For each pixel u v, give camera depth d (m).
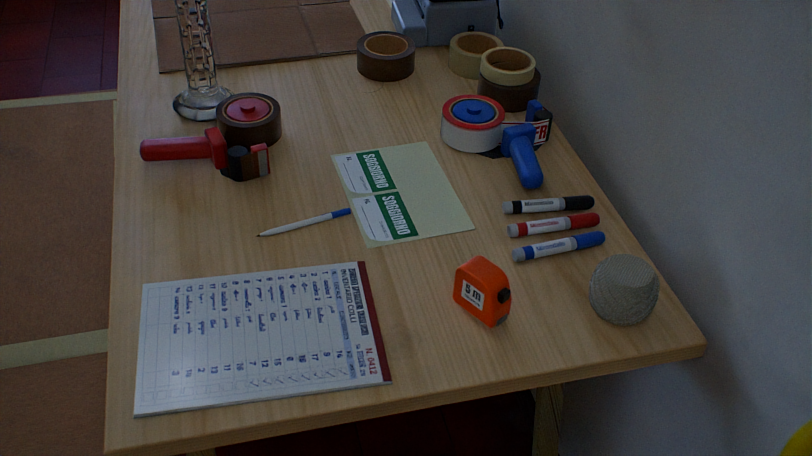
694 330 1.024
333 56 1.526
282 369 0.942
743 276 0.972
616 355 0.987
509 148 1.275
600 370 0.990
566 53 1.371
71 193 2.347
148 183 1.208
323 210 1.177
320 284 1.052
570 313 1.038
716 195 1.004
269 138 1.275
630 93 1.178
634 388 1.288
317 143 1.306
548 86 1.462
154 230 1.128
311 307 1.020
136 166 1.239
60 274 2.092
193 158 1.231
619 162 1.238
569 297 1.060
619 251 1.134
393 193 1.211
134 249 1.097
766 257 0.925
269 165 1.223
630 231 1.168
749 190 0.939
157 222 1.141
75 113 2.666
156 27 1.571
